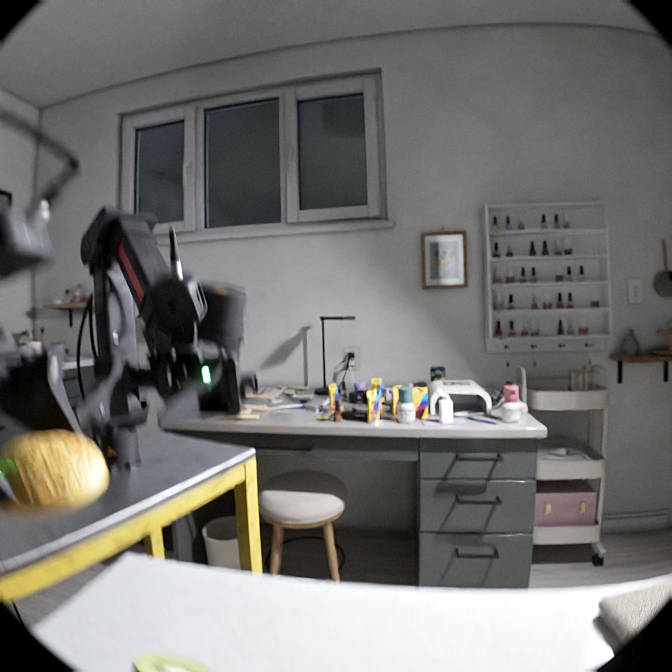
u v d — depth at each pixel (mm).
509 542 1174
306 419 1346
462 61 1778
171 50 1889
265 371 1987
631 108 1635
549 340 1724
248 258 1993
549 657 234
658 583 263
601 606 264
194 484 561
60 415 247
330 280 1917
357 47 1870
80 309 2194
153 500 493
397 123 1843
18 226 194
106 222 548
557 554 1576
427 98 1814
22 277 2190
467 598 313
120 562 369
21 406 248
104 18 1572
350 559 1666
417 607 307
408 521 1866
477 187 1782
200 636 275
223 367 332
